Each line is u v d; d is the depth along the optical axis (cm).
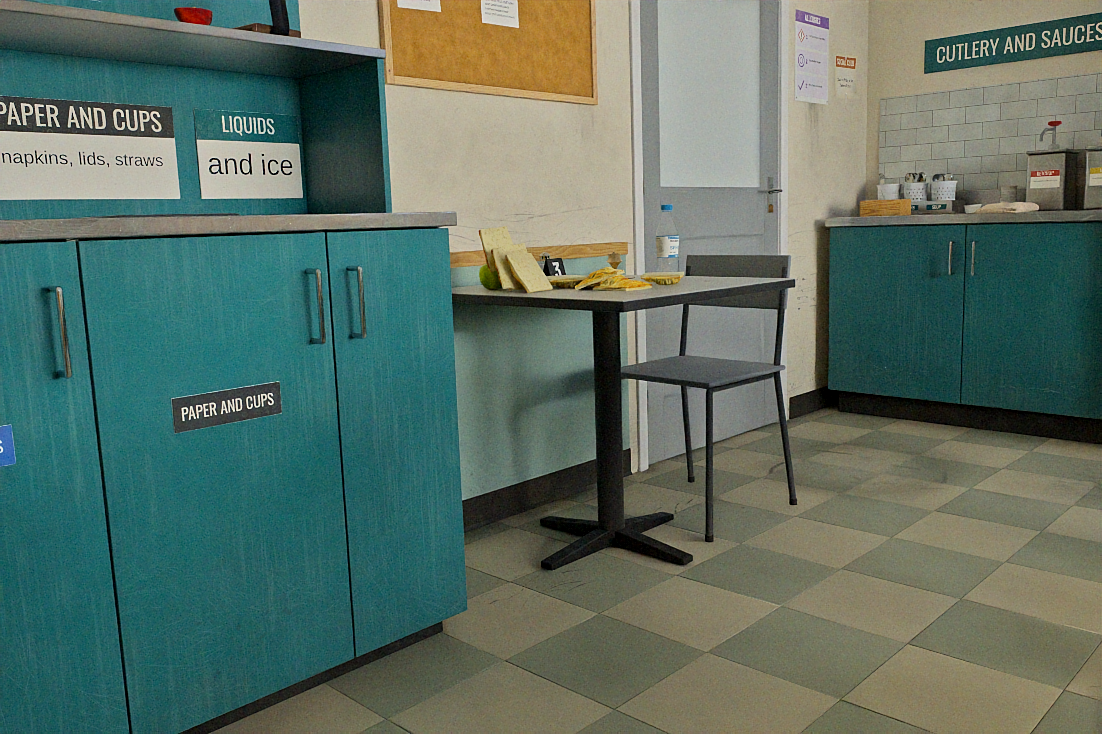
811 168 414.1
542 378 297.5
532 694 181.4
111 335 145.9
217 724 171.9
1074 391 353.1
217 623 162.8
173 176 204.3
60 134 187.0
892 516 279.9
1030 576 231.0
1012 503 288.6
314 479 174.8
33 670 141.4
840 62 425.3
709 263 303.3
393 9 244.1
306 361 171.6
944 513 281.1
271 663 171.3
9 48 178.9
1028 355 362.8
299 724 173.2
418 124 255.0
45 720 143.3
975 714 168.9
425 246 189.6
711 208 360.5
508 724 170.8
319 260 171.9
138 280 148.2
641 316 331.4
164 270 151.1
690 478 322.5
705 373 274.0
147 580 153.1
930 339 388.9
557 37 289.1
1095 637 197.5
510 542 268.1
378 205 208.7
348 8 236.2
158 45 180.7
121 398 147.8
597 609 220.0
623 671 189.4
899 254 393.3
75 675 146.0
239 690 167.0
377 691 184.5
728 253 372.3
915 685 179.9
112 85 193.9
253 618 167.9
